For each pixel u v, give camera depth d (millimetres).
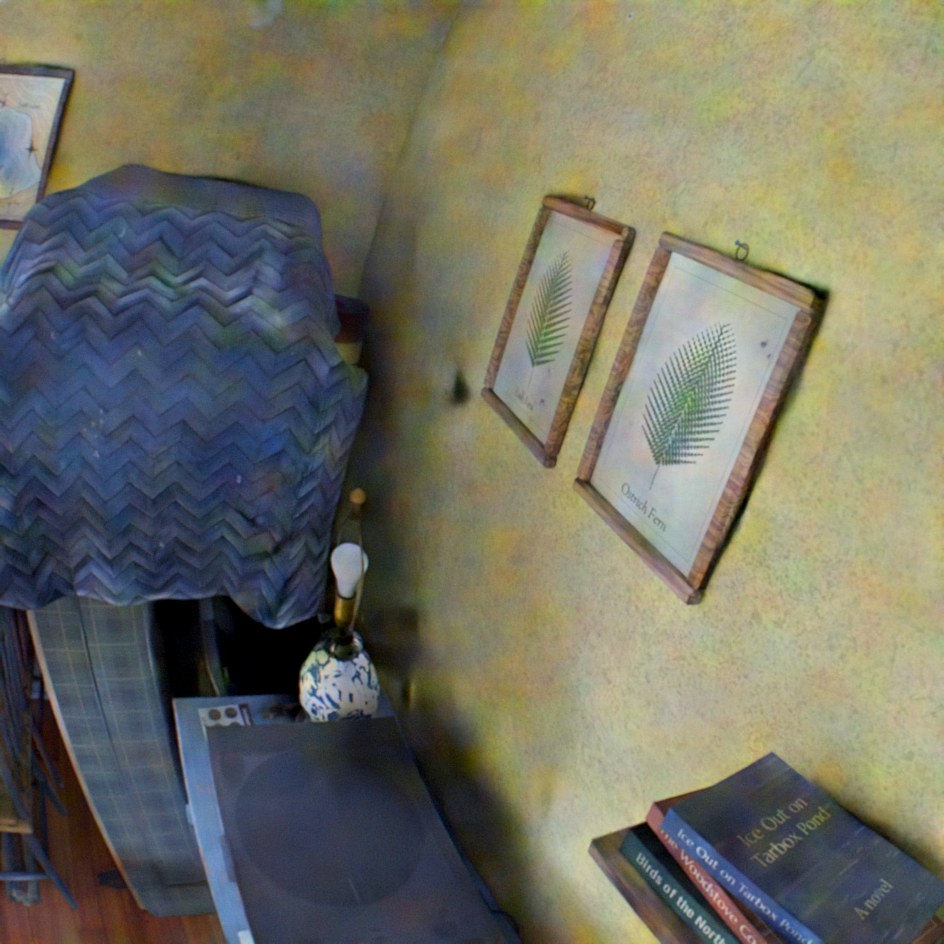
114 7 756
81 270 585
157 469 723
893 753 503
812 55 596
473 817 1022
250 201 990
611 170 809
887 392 530
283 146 1296
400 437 1269
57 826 891
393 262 1418
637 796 713
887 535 523
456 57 1330
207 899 1027
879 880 421
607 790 751
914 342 516
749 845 419
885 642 518
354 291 1629
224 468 803
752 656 608
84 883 824
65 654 665
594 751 770
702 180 690
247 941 509
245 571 876
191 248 735
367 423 1453
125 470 674
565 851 817
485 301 1024
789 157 610
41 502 574
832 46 580
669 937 394
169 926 929
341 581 875
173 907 950
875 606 526
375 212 1565
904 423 519
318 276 887
